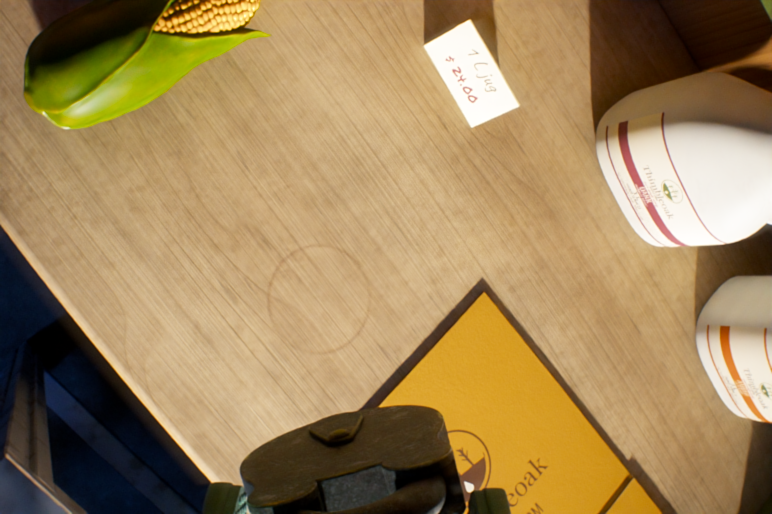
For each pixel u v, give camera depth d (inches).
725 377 23.95
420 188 21.12
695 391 24.70
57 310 50.39
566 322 22.78
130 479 46.60
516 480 21.94
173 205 18.67
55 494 17.75
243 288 19.26
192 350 18.75
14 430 20.21
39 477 17.86
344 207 20.31
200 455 18.73
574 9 23.26
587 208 23.17
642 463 23.80
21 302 49.49
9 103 17.23
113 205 18.13
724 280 25.30
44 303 50.07
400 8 21.05
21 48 17.34
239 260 19.25
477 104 21.23
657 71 24.44
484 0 22.06
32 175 17.42
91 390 51.07
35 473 18.10
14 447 18.33
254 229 19.41
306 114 19.98
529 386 22.16
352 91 20.47
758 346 22.09
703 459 24.82
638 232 23.53
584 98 23.27
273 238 19.58
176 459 53.08
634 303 23.77
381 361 20.58
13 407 23.41
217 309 19.01
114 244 18.12
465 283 21.56
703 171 20.04
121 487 51.56
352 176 20.41
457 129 21.60
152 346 18.39
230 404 19.05
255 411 19.28
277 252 19.61
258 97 19.52
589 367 23.07
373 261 20.57
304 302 19.84
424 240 21.13
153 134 18.52
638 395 23.77
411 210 21.01
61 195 17.67
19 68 17.32
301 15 19.99
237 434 19.09
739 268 25.60
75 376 50.70
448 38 20.68
